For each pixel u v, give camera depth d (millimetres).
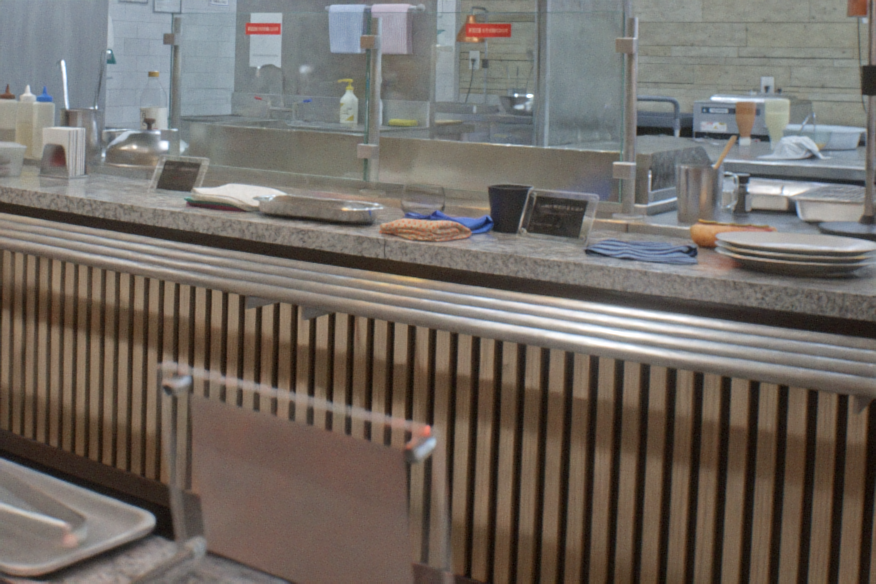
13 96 3591
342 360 2312
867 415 1731
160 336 2618
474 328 1786
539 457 2062
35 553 606
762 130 5854
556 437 2033
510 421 2088
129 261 2241
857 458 1731
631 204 2420
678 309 1913
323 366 2339
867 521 1728
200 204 2628
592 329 1757
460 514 2135
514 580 2077
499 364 2125
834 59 6285
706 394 1880
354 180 2920
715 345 1646
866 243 1919
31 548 612
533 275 2036
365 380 2279
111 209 2659
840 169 3685
